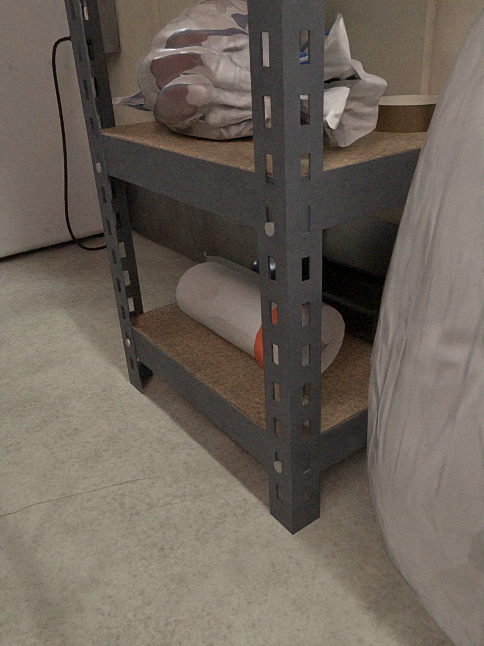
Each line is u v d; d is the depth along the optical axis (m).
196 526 0.570
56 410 0.760
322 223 0.436
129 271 0.745
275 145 0.395
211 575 0.518
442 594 0.392
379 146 0.483
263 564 0.526
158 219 1.288
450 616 0.398
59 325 0.982
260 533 0.558
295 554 0.534
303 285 0.444
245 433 0.573
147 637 0.469
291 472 0.519
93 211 1.336
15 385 0.820
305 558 0.530
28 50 1.141
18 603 0.503
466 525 0.350
